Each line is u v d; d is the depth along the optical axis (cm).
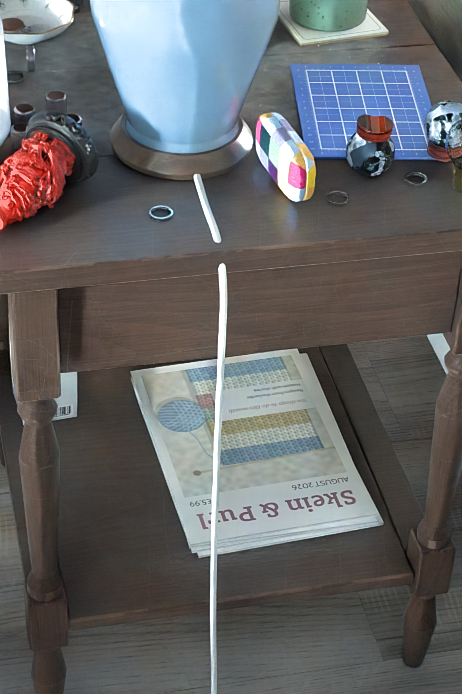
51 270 133.4
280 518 175.2
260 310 145.6
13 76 158.4
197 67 136.0
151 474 182.3
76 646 182.8
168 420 187.3
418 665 182.4
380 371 224.8
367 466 185.0
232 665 181.6
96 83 158.0
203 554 172.1
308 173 139.6
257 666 181.7
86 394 192.9
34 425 147.6
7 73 158.1
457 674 182.0
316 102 156.3
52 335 140.8
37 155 137.1
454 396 157.2
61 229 137.6
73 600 166.6
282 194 143.5
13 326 139.5
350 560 172.9
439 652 184.5
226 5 132.8
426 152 149.7
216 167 144.6
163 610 166.5
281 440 185.4
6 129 144.4
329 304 147.0
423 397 220.7
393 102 157.0
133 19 133.9
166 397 190.6
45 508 153.8
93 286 139.9
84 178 141.6
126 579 169.3
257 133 145.9
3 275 132.6
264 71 161.5
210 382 193.2
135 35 134.6
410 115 155.1
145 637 184.3
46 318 139.5
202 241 137.1
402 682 180.7
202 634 185.1
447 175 147.3
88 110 153.8
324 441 185.6
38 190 136.7
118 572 170.0
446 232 140.2
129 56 136.8
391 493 181.5
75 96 155.8
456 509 203.4
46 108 151.2
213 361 196.4
